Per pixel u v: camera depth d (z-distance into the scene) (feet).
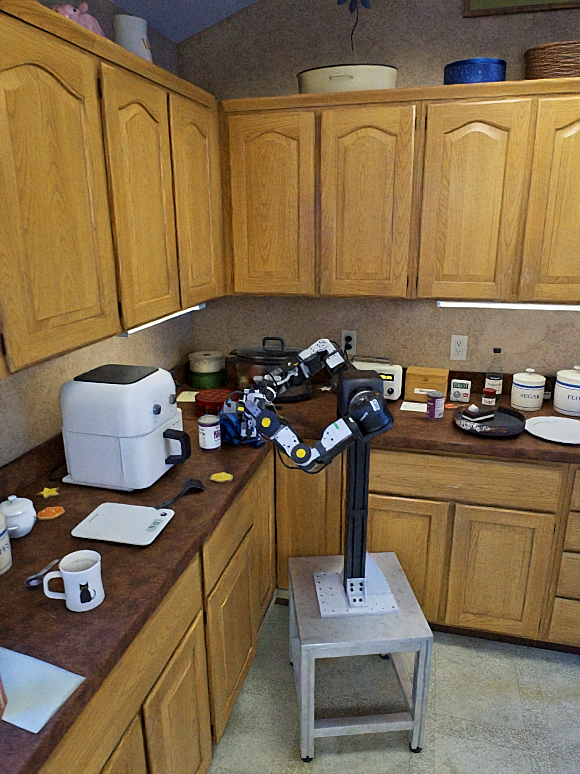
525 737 6.059
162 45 7.584
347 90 6.732
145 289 5.484
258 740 6.072
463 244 6.751
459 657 7.194
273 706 6.500
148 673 3.961
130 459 5.164
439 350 8.250
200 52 7.919
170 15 7.134
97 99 4.617
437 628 7.635
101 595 3.801
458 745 5.981
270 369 7.714
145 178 5.337
